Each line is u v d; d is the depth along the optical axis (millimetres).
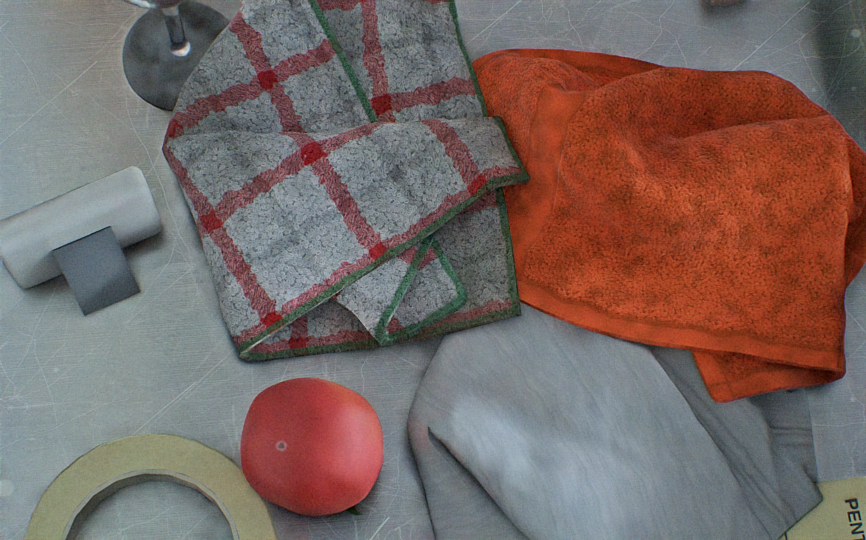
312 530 816
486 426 794
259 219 826
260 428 768
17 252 788
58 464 820
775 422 833
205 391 832
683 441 807
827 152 827
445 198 832
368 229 831
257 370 835
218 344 838
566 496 785
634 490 795
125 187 791
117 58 876
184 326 840
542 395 810
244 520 797
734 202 819
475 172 829
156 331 839
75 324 839
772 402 835
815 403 840
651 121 844
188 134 852
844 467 832
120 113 868
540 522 782
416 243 835
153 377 833
